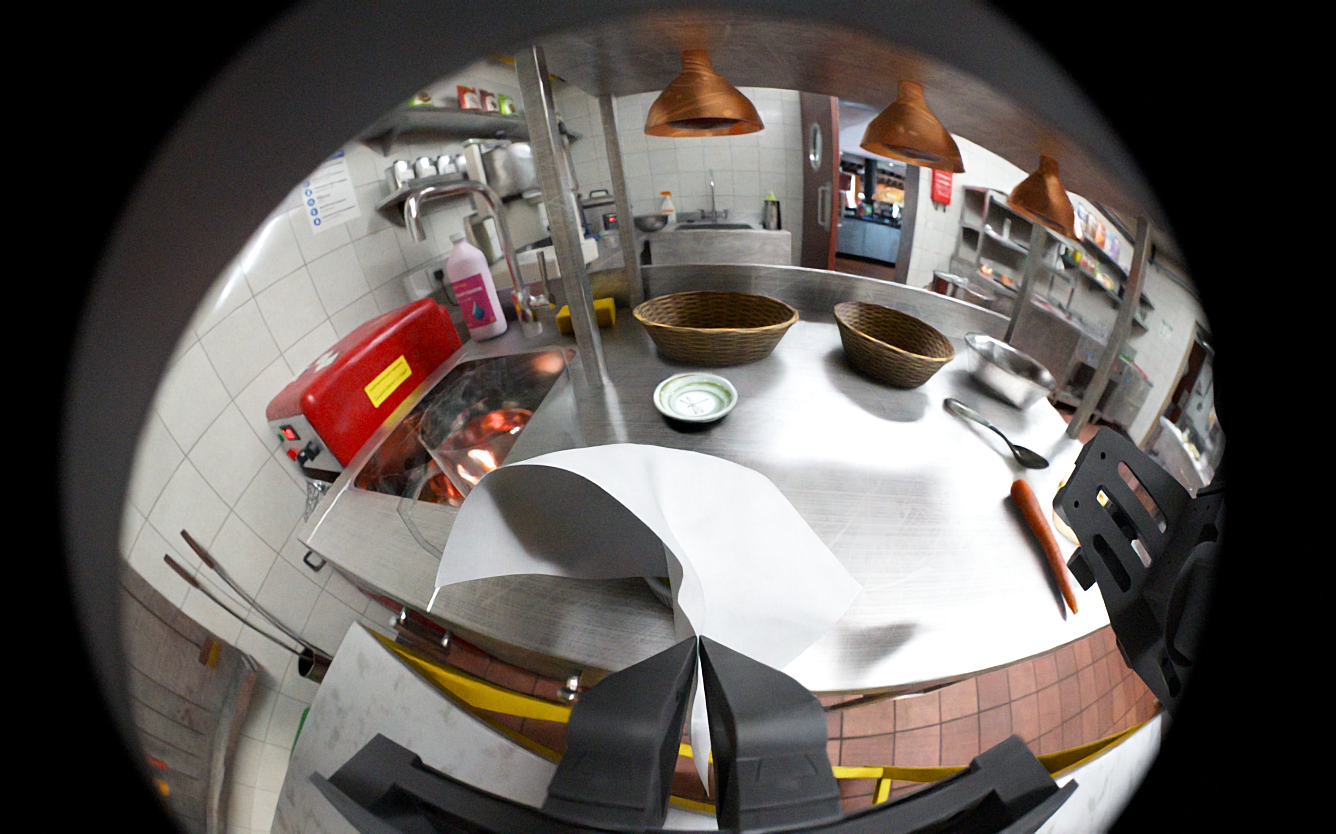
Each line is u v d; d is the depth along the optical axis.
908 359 0.323
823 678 0.174
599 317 0.583
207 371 0.292
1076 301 0.959
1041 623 0.128
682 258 1.783
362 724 0.146
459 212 1.068
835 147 0.941
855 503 0.264
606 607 0.235
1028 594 0.151
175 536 0.214
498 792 0.126
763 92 1.156
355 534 0.314
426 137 0.707
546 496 0.189
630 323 0.598
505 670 0.992
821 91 0.235
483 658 1.025
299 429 0.425
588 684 0.732
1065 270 0.872
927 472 0.271
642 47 0.163
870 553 0.229
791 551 0.213
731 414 0.370
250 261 0.321
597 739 0.054
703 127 0.258
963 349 0.454
